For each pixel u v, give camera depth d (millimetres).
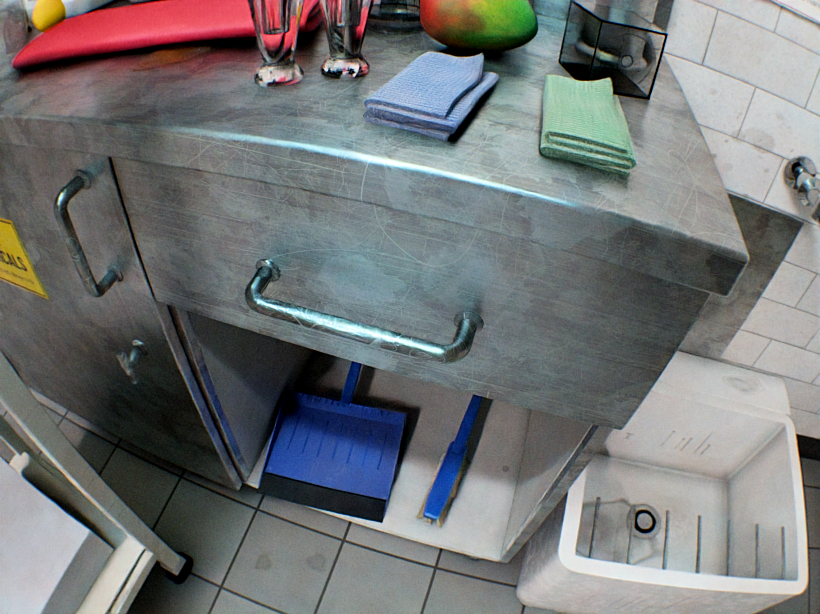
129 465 1077
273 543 998
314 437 1012
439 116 348
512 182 325
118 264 524
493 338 435
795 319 900
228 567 946
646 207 321
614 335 394
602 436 525
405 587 956
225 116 369
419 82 383
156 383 704
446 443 1029
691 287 340
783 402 958
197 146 364
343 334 410
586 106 379
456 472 921
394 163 333
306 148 342
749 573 839
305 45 492
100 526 764
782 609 871
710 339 1003
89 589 674
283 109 379
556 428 741
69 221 434
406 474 975
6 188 497
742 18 575
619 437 1099
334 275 437
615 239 321
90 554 672
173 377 669
